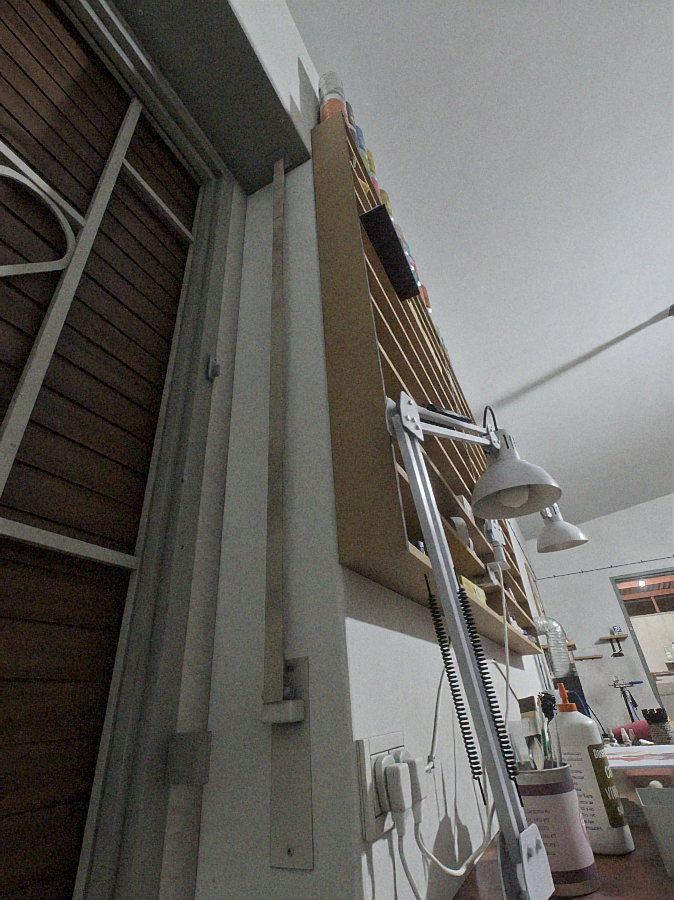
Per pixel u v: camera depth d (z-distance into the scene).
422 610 0.711
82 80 0.684
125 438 0.559
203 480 0.578
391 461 0.505
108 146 0.694
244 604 0.518
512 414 3.009
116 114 0.738
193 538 0.529
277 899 0.373
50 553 0.433
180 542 0.509
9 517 0.409
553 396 2.919
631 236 1.983
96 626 0.455
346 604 0.469
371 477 0.508
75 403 0.513
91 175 0.640
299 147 0.913
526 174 1.665
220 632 0.516
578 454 3.694
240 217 0.925
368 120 1.427
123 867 0.364
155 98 0.780
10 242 0.492
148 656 0.448
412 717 0.544
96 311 0.577
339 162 0.861
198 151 0.867
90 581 0.465
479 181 1.655
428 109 1.432
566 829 0.499
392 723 0.487
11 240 0.493
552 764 0.535
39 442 0.456
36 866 0.353
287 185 0.931
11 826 0.346
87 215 0.586
